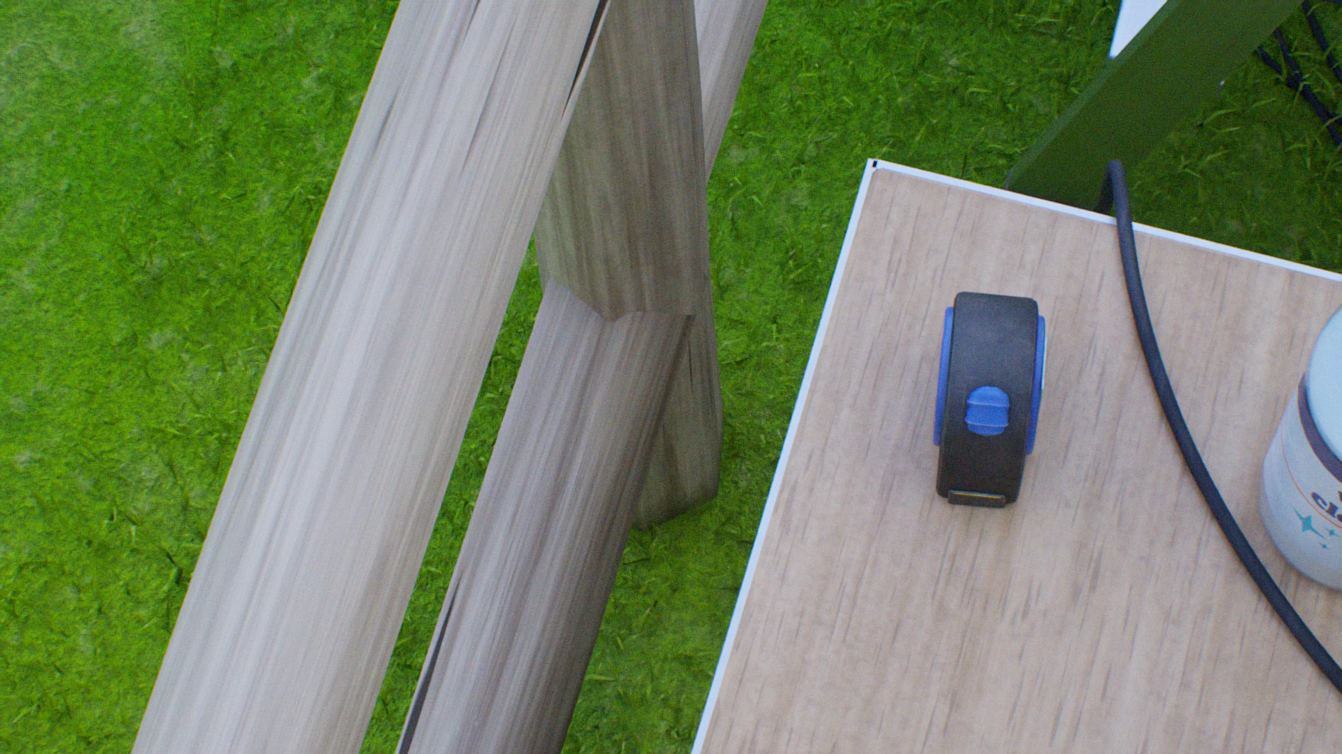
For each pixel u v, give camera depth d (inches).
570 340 59.67
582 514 58.28
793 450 41.01
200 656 39.39
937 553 40.15
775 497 40.76
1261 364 41.15
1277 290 41.65
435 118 42.32
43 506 73.25
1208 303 41.62
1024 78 77.49
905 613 39.79
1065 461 40.65
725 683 39.52
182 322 74.79
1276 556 39.86
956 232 42.31
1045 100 77.16
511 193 42.66
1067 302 41.73
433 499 40.92
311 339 41.42
